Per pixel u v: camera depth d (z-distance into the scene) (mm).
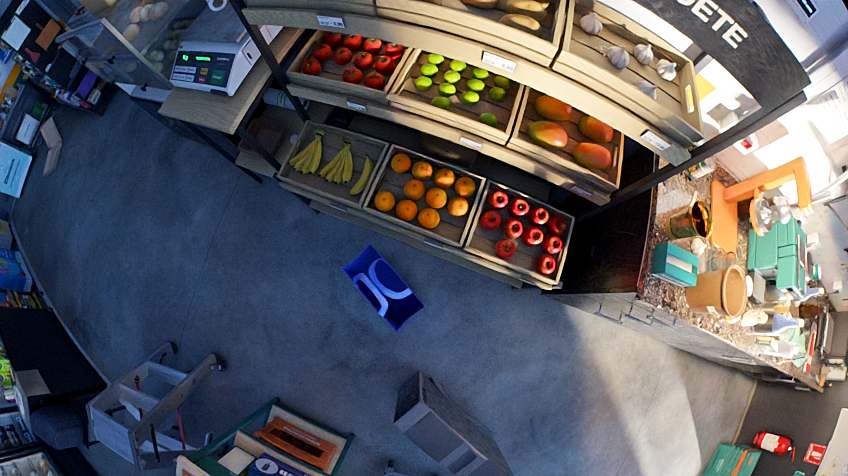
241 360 1526
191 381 1222
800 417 650
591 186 837
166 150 1758
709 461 1297
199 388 1492
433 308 1570
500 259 1021
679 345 1278
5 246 1463
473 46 499
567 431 1438
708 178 740
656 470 1339
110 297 1582
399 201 1114
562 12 457
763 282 629
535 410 1468
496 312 1562
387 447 1447
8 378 598
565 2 464
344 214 1478
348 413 1481
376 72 896
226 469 751
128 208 1693
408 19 508
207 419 1458
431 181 1134
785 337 620
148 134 1793
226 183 1698
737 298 541
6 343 700
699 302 618
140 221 1673
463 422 1251
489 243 1087
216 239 1641
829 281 519
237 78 760
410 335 1549
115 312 1564
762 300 620
